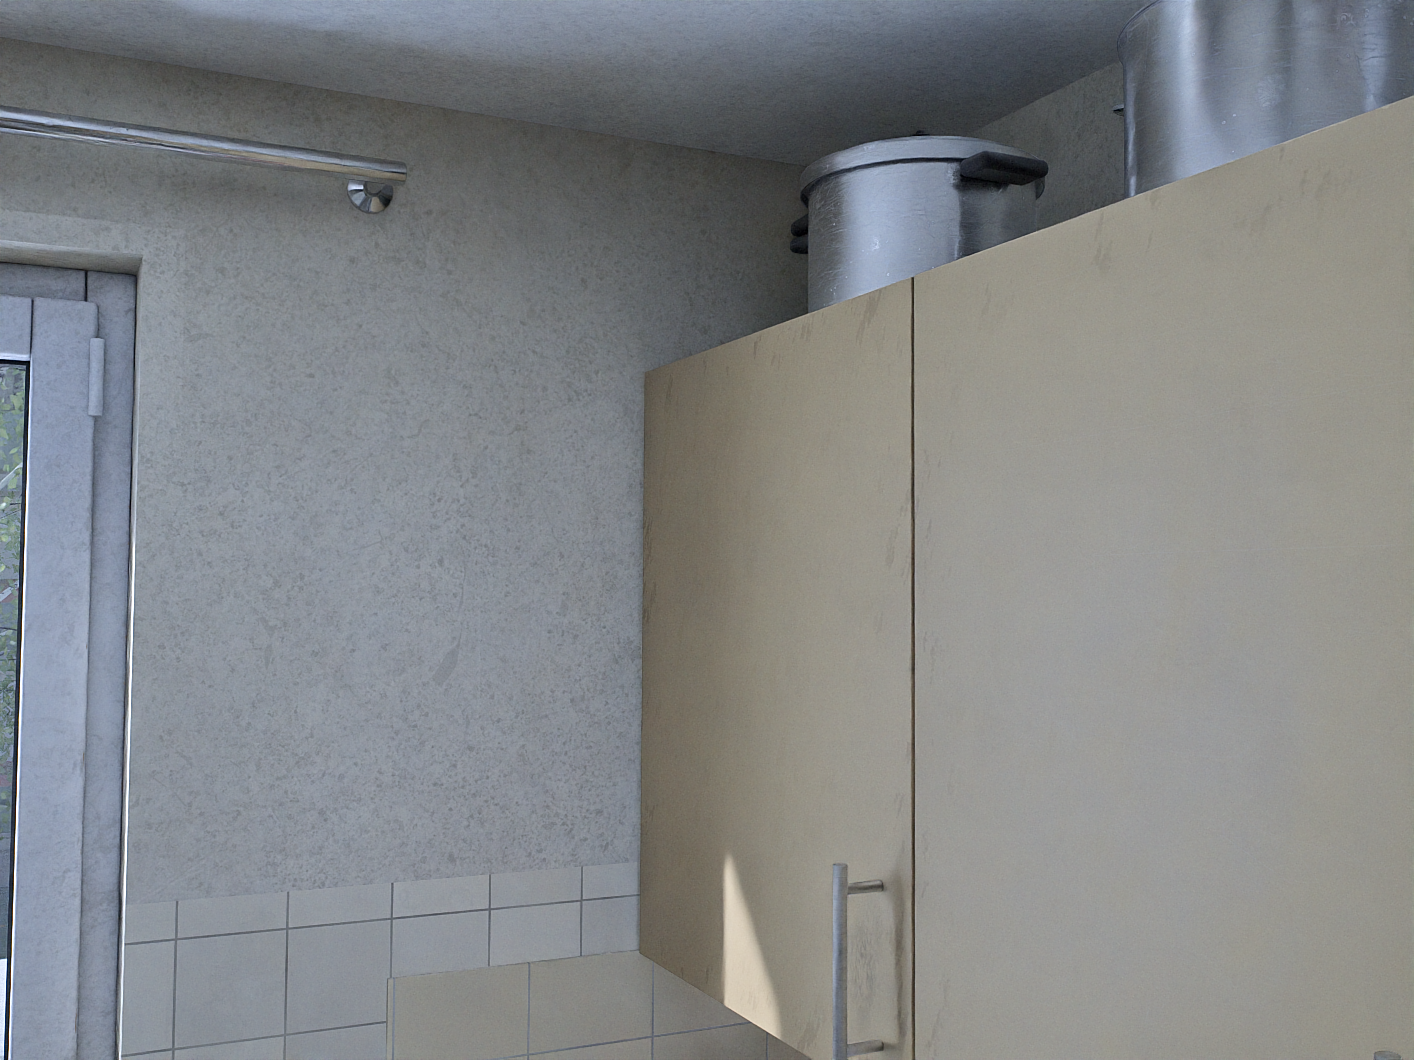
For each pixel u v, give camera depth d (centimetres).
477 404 153.4
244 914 140.5
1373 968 70.7
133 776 136.5
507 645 153.7
